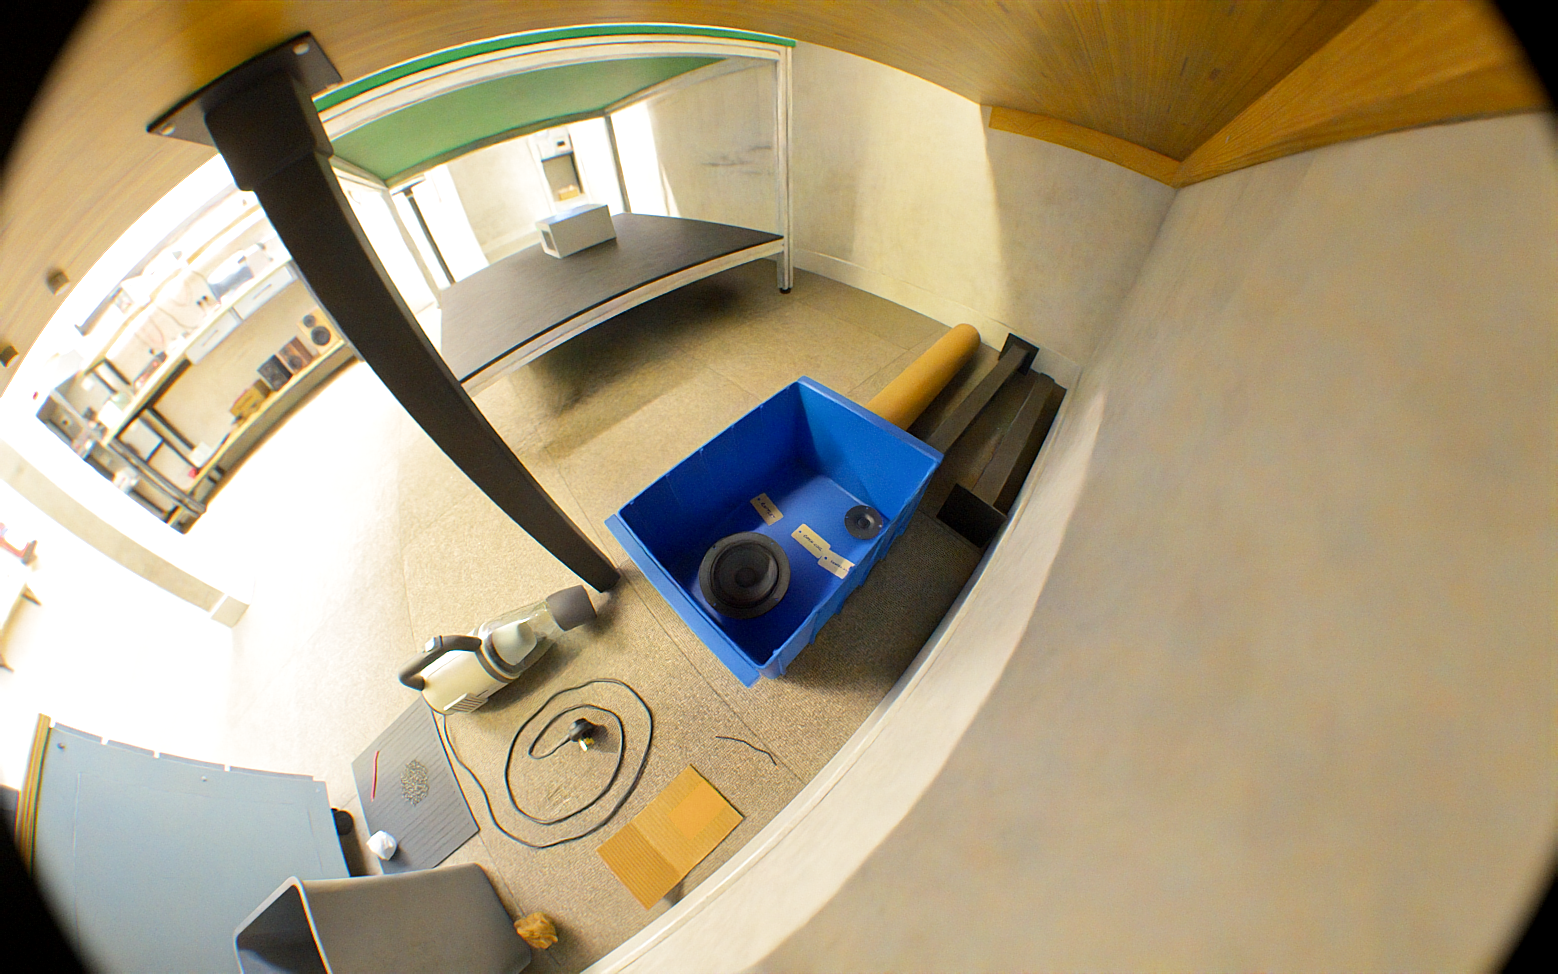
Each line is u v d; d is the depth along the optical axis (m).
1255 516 0.065
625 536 0.418
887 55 0.326
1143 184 0.457
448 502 0.689
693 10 0.174
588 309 0.771
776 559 0.541
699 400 0.877
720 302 1.231
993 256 0.872
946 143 0.726
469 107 0.461
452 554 0.603
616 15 0.153
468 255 1.875
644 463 0.753
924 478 0.490
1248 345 0.096
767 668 0.340
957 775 0.152
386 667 0.435
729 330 1.093
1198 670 0.061
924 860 0.109
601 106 1.075
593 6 0.127
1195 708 0.055
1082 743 0.090
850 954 0.080
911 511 0.557
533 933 0.212
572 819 0.350
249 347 0.796
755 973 0.098
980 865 0.082
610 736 0.433
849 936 0.091
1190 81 0.100
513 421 0.862
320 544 0.587
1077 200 0.600
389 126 0.310
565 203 4.399
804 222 1.270
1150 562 0.120
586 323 0.791
